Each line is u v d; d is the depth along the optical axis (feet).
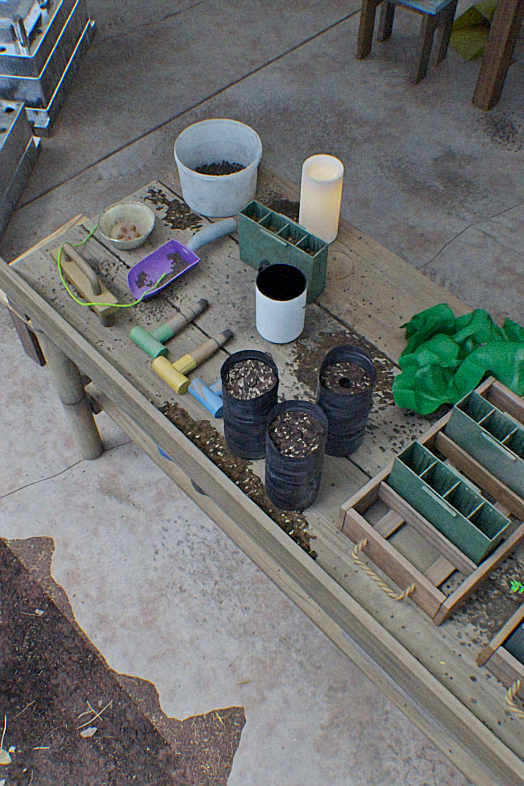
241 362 3.827
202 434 4.197
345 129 8.784
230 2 10.228
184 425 4.233
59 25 8.674
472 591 3.658
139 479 6.358
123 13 10.105
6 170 7.785
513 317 7.265
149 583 5.871
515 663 3.289
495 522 3.525
